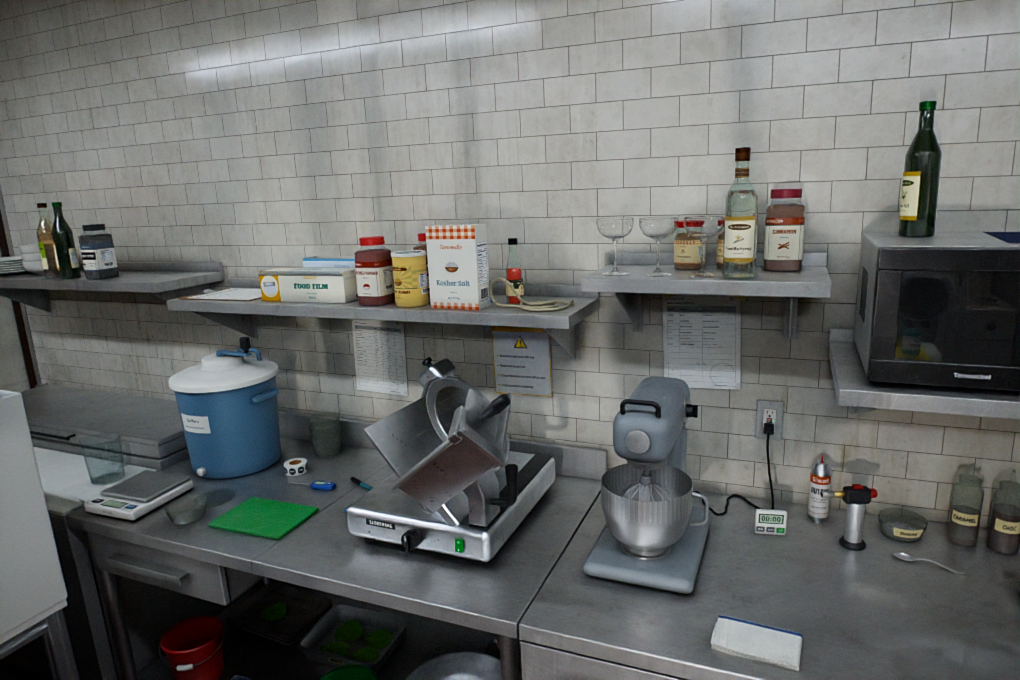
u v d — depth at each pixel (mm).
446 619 1485
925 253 1253
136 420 2511
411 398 2317
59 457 2437
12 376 3969
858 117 1607
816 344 1765
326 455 2366
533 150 1942
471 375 2201
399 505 1730
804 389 1804
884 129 1592
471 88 1972
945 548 1620
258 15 2199
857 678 1213
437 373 1921
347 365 2393
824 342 1756
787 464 1868
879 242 1367
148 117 2490
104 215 2705
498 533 1626
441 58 1986
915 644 1293
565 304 1848
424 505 1545
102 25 2475
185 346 2695
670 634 1358
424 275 1926
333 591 1604
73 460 2404
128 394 2905
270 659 2274
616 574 1521
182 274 2476
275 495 2064
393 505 1731
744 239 1511
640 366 1969
